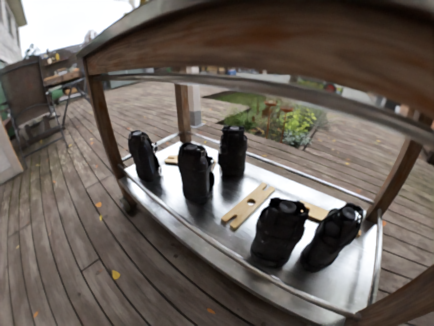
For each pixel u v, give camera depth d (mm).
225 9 146
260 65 156
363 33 89
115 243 709
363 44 94
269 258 429
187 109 1001
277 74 7909
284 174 1207
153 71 5868
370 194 993
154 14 172
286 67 142
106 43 301
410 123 102
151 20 187
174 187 746
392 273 506
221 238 540
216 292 564
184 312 488
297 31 121
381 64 92
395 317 141
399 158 429
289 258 434
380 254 358
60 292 423
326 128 1956
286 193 720
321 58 120
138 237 757
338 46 107
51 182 1031
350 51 103
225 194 717
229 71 6165
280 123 2167
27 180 1008
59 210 818
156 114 2326
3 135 834
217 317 479
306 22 112
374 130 2082
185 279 604
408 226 709
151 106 2697
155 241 748
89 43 345
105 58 361
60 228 711
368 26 84
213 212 635
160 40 219
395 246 625
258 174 833
